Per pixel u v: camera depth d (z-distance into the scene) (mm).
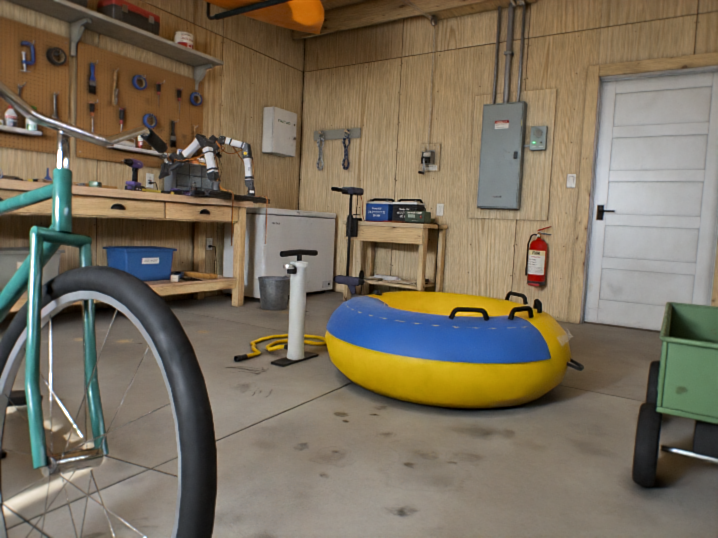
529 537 1225
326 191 5624
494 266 4649
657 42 3887
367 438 1763
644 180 4075
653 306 4077
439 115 4876
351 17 5104
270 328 3510
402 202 4889
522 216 4478
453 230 4847
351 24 5107
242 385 2267
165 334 731
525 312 2336
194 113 4486
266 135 5228
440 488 1443
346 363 2193
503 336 1998
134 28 3645
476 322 2042
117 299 805
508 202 4429
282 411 1978
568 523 1292
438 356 1946
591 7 4125
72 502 1286
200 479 664
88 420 1795
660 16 3868
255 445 1665
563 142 4287
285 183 5622
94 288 842
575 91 4219
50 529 1163
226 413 1929
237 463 1535
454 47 4766
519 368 1971
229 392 2166
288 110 5564
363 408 2053
